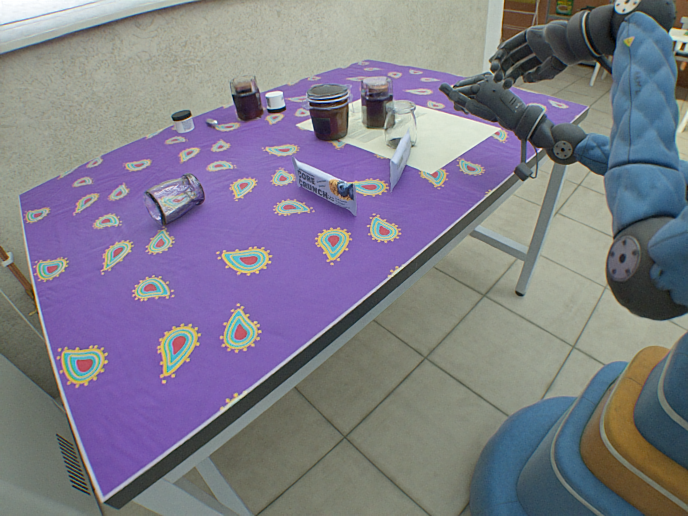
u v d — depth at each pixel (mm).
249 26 1153
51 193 771
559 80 3773
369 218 588
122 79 956
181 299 478
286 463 1022
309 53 1370
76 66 850
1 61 718
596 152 515
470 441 1030
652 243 247
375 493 940
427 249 527
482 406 1113
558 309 1378
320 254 529
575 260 1579
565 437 598
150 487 333
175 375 387
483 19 2075
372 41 1561
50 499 687
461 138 798
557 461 577
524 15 4797
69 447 959
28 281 987
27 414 840
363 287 474
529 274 1358
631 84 308
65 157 935
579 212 1854
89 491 884
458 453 1006
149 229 613
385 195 636
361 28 1484
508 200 1980
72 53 828
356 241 546
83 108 914
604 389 657
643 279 255
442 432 1062
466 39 2044
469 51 2120
